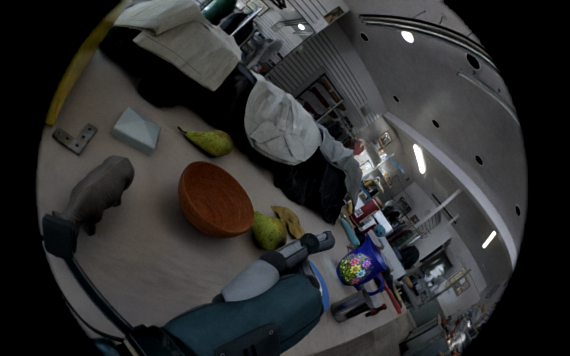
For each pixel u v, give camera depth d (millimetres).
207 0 1960
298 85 4007
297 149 587
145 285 155
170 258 199
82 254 116
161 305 155
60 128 135
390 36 2212
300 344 249
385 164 6368
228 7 1816
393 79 3280
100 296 62
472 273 4420
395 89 3541
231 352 80
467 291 3476
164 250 200
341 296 452
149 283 160
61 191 121
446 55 1480
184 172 230
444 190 4670
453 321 3305
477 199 2580
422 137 3897
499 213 2116
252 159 576
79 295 88
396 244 3749
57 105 109
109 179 138
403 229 3804
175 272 193
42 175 94
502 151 1451
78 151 157
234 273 260
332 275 493
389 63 2925
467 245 4866
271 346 95
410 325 3984
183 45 334
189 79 391
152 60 327
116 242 156
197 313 93
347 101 4518
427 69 2078
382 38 2441
